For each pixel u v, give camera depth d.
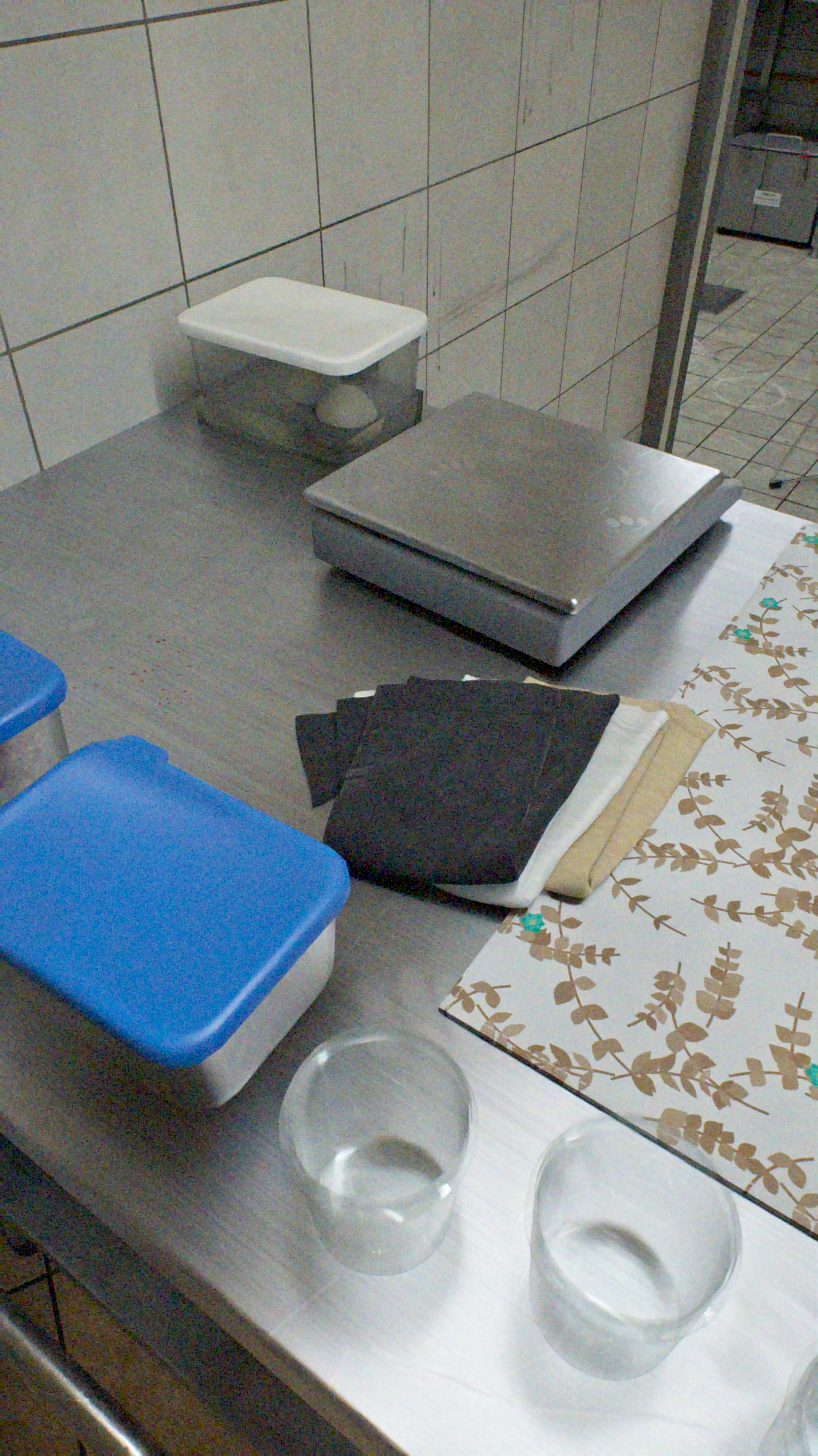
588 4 1.287
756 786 0.572
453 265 1.267
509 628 0.649
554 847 0.512
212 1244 0.392
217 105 0.873
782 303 3.664
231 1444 1.087
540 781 0.549
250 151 0.924
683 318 1.933
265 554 0.762
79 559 0.757
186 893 0.431
